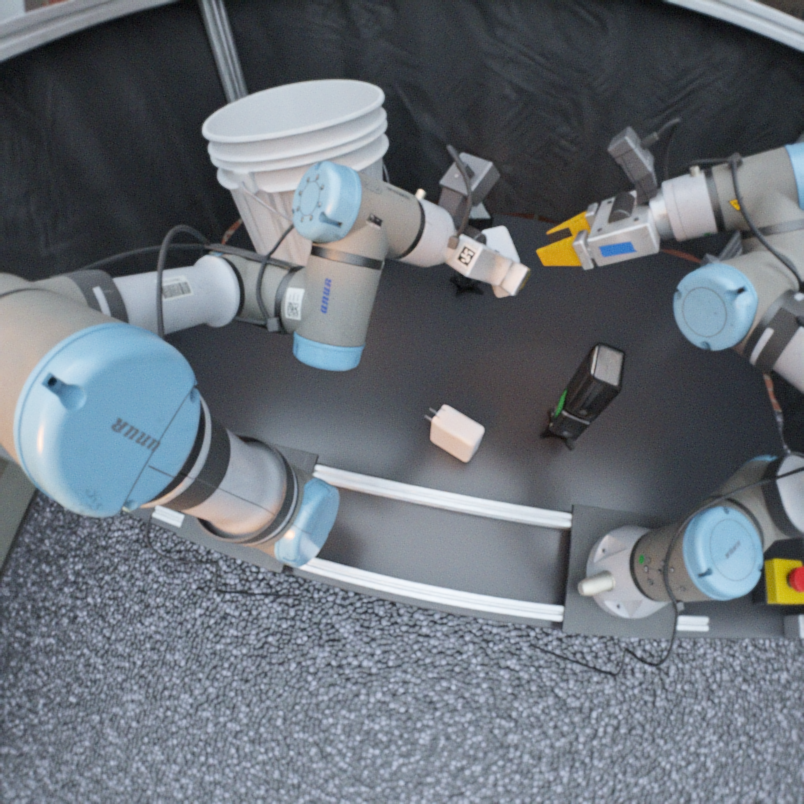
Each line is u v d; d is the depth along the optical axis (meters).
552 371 0.636
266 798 0.829
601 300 0.728
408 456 0.561
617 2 0.410
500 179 0.801
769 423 0.579
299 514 0.299
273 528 0.266
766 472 0.291
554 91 0.598
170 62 0.499
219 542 0.469
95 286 0.172
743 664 0.972
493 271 0.360
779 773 0.746
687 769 0.818
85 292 0.166
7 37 0.220
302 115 0.595
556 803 0.816
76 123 0.379
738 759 0.803
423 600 0.460
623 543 0.405
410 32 0.547
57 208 0.403
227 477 0.206
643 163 0.259
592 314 0.707
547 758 0.896
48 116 0.337
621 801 0.795
